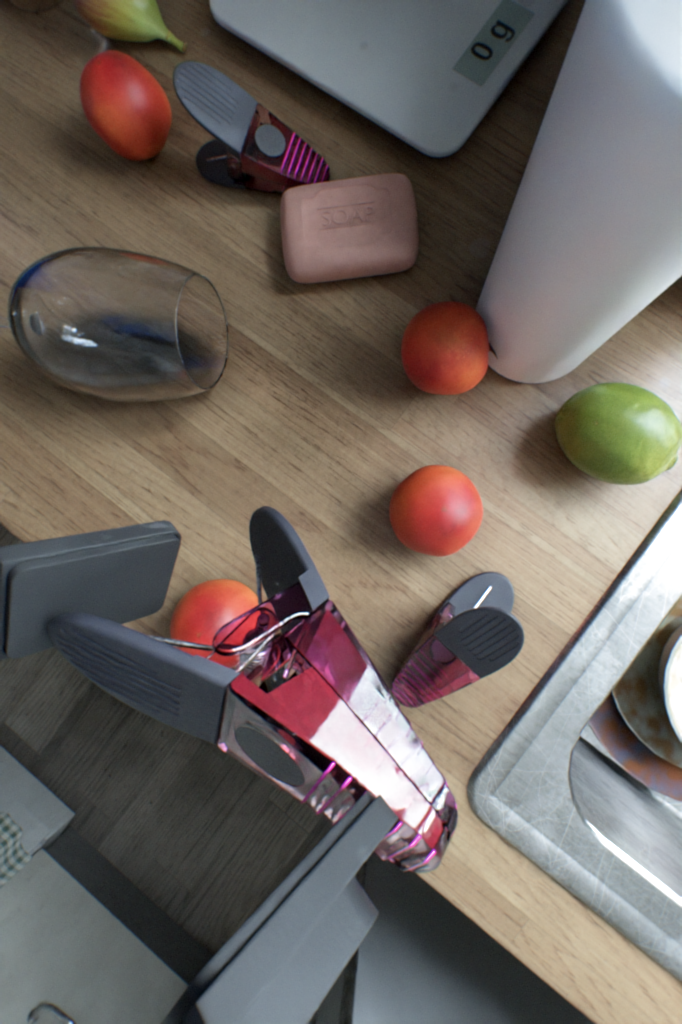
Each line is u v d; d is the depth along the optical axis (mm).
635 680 412
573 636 276
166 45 326
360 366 299
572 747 271
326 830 1163
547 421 286
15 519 314
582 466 252
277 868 1168
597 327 201
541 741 272
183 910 1183
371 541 291
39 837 1068
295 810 1173
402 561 289
